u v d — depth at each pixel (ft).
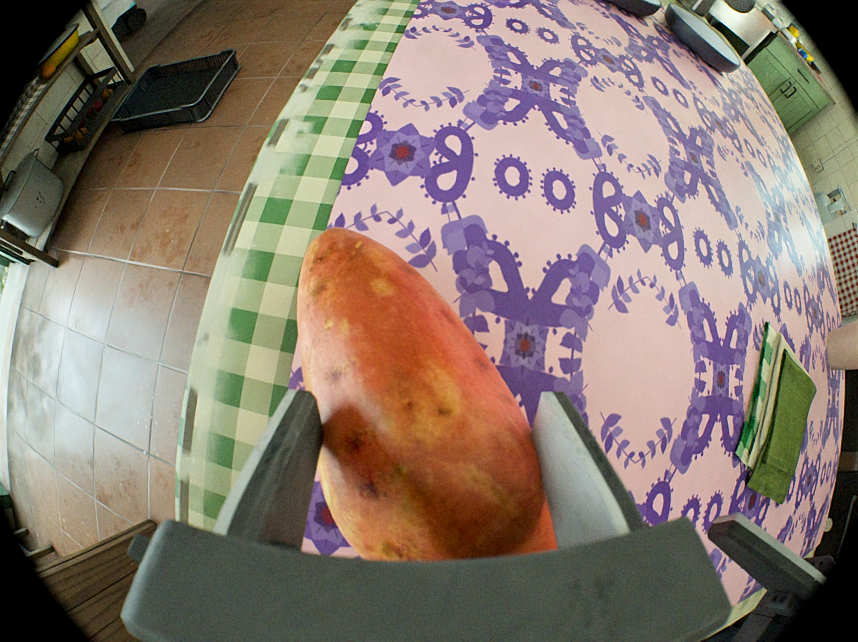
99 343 2.662
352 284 0.406
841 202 2.689
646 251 0.708
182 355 2.814
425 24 0.799
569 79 0.811
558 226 0.686
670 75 0.947
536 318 0.638
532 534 0.290
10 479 1.808
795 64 2.505
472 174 0.686
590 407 0.616
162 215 3.055
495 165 0.698
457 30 0.806
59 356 2.505
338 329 0.379
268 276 0.598
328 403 0.357
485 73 0.767
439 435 0.304
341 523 0.328
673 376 0.653
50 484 2.087
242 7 3.999
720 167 0.851
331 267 0.431
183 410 0.548
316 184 0.646
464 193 0.674
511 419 0.352
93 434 2.435
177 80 3.436
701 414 0.645
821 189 3.656
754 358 0.705
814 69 2.441
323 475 0.350
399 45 0.761
